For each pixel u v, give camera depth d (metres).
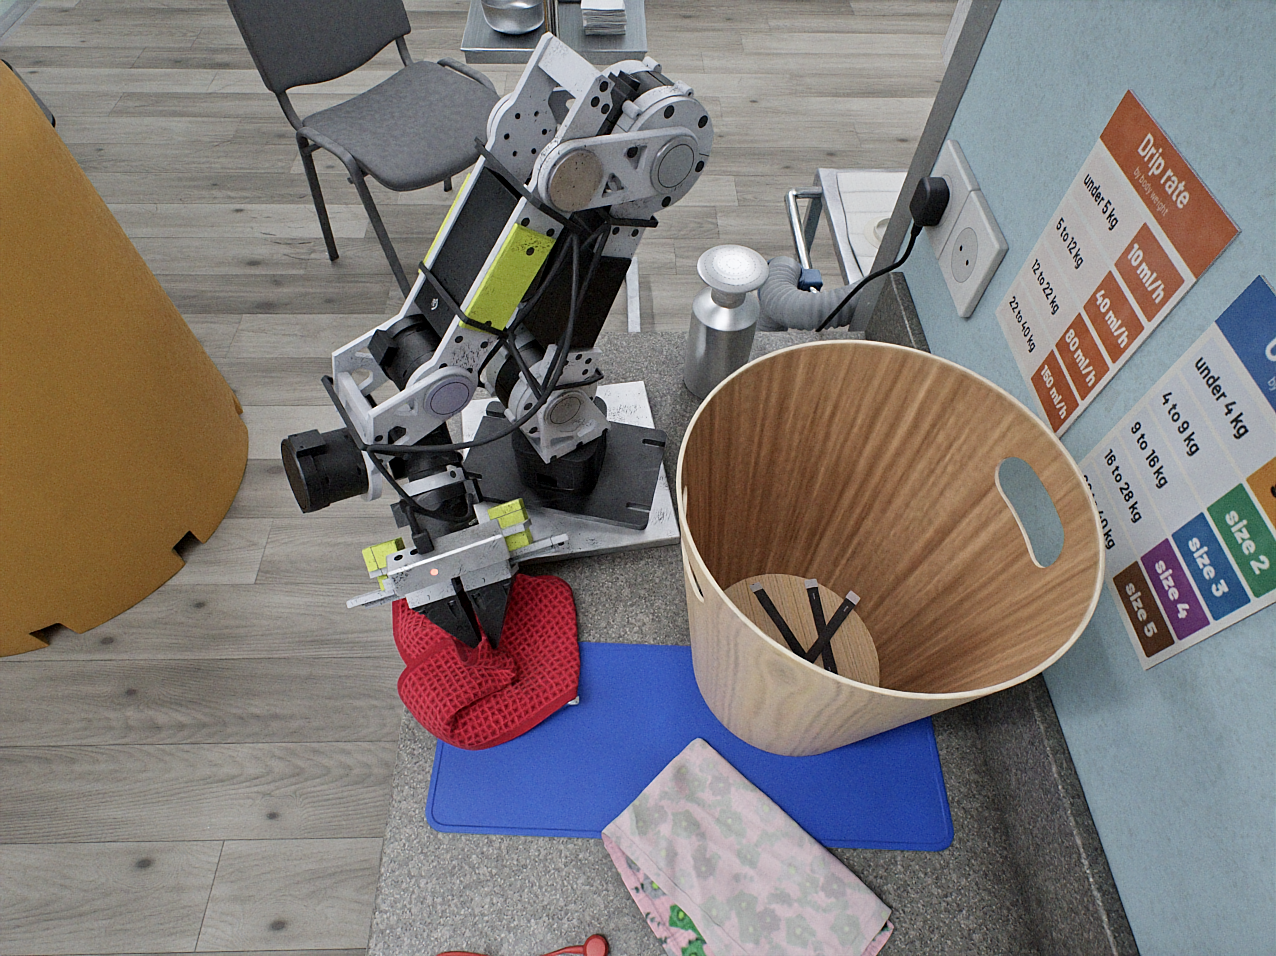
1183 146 0.434
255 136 2.739
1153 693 0.460
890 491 0.589
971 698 0.371
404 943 0.551
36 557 1.414
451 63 2.097
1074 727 0.539
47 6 3.292
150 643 1.618
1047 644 0.403
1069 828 0.517
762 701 0.482
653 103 0.474
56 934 1.310
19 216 1.166
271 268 2.324
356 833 1.411
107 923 1.320
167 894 1.348
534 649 0.676
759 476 0.593
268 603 1.677
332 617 1.660
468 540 0.545
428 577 0.541
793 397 0.533
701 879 0.571
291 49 1.898
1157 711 0.457
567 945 0.552
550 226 0.491
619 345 0.908
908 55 3.176
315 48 1.950
